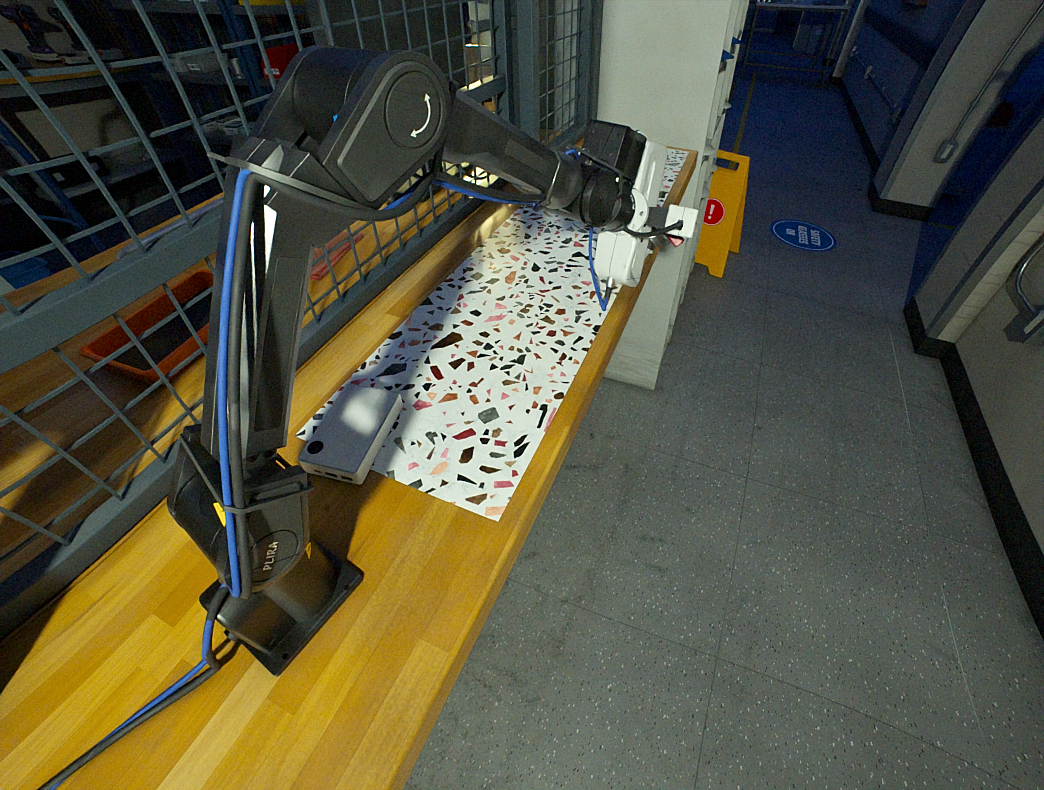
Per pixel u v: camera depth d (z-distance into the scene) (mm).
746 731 1037
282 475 280
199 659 348
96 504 450
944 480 1522
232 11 2098
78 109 3114
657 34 1079
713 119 1420
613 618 1248
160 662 347
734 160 2186
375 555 417
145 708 321
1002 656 1139
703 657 1163
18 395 567
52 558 381
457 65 1000
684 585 1308
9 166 2904
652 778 979
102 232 3035
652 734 1041
